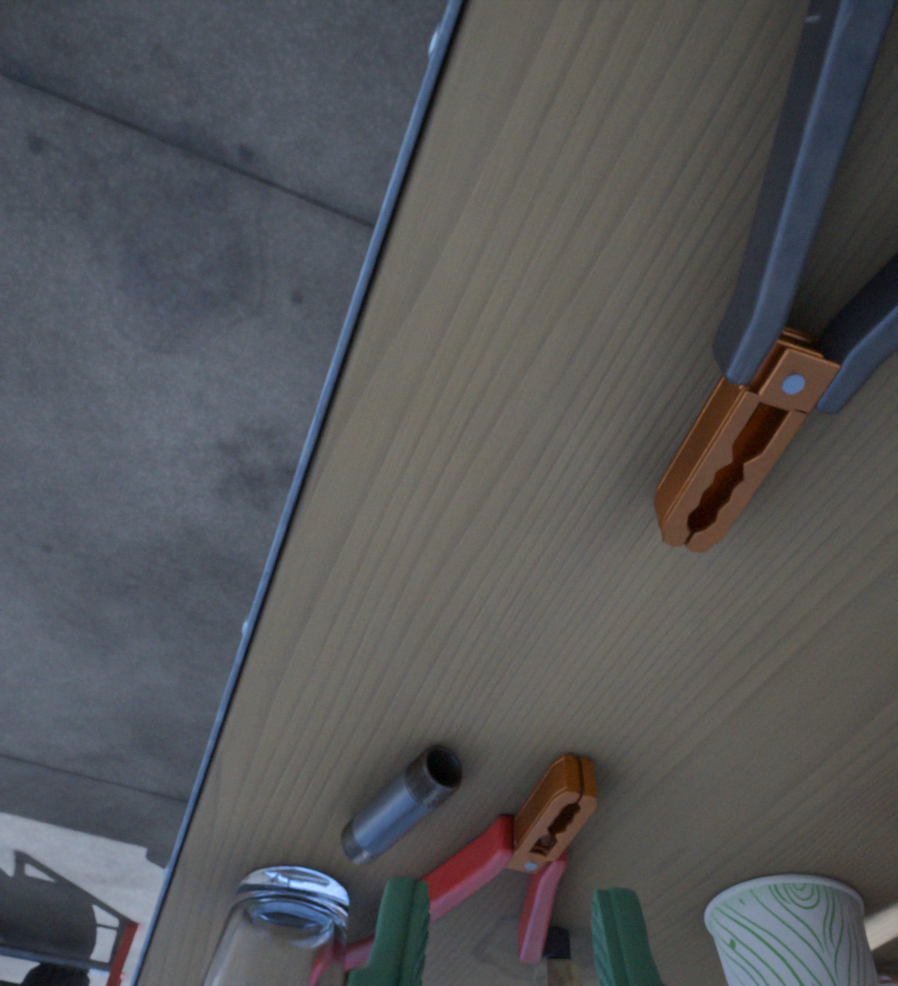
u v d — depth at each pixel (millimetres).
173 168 1051
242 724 323
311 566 266
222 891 413
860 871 372
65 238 1117
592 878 387
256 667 300
